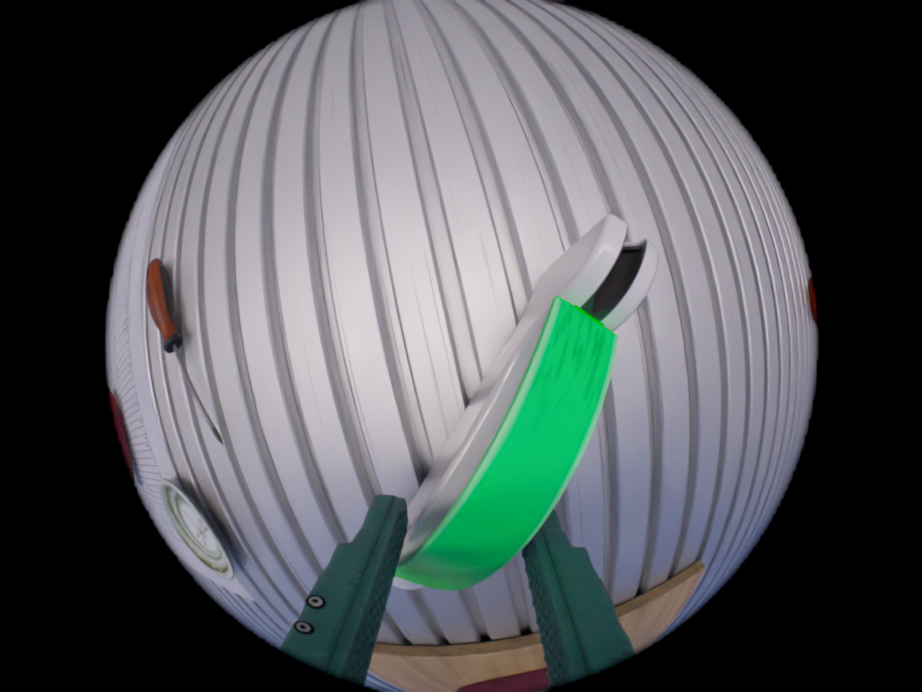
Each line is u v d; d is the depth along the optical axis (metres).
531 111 0.146
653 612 0.134
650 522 0.163
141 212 0.148
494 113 0.145
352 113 0.148
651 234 0.146
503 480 0.079
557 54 0.143
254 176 0.147
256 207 0.148
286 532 0.152
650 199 0.155
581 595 0.053
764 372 0.153
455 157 0.146
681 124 0.143
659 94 0.143
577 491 0.150
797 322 0.146
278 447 0.151
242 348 0.160
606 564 0.163
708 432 0.149
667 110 0.146
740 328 0.147
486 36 0.145
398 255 0.148
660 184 0.145
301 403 0.150
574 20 0.140
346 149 0.147
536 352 0.087
